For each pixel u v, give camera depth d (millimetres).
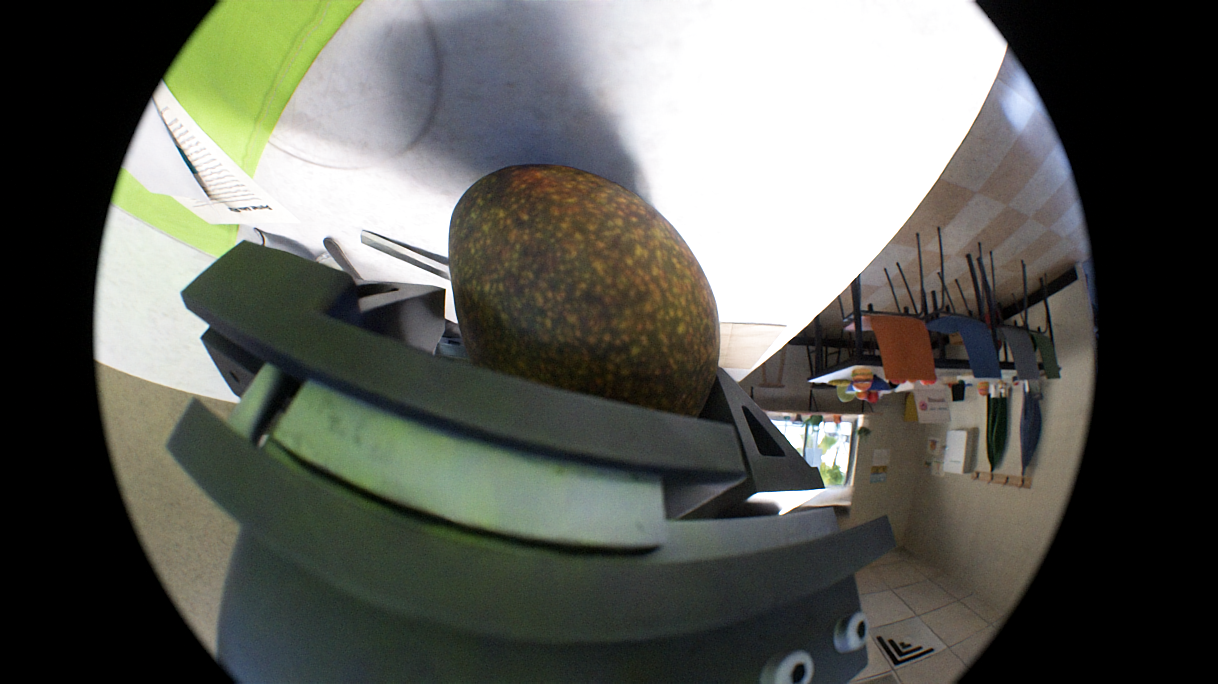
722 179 76
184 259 119
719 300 171
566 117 63
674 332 59
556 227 57
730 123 56
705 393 69
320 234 132
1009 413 814
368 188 92
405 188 95
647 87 52
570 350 57
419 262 151
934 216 792
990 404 1101
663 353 58
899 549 1848
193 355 143
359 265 184
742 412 80
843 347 2984
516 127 67
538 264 57
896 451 2368
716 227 101
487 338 61
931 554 1288
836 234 84
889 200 58
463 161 81
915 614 705
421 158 78
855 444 2665
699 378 65
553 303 56
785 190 73
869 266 1436
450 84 51
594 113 61
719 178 76
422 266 156
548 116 63
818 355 1668
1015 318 832
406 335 57
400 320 52
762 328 206
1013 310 857
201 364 156
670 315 58
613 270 56
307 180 80
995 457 854
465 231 66
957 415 1641
